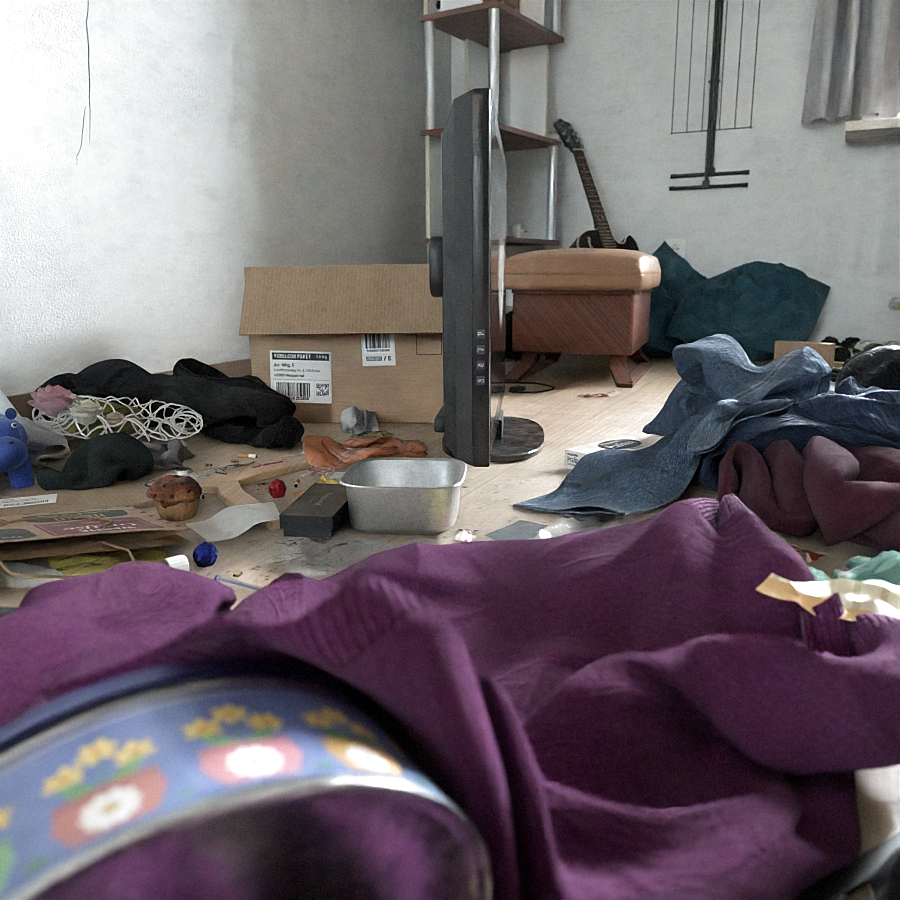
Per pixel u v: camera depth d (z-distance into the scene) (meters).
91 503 1.122
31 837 0.242
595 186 3.353
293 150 2.578
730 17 3.011
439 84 3.430
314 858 0.272
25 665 0.474
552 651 0.629
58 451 1.384
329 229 2.798
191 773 0.261
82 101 1.860
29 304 1.787
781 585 0.601
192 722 0.289
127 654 0.498
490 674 0.637
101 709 0.295
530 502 1.136
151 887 0.242
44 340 1.829
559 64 3.315
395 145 3.148
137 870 0.238
